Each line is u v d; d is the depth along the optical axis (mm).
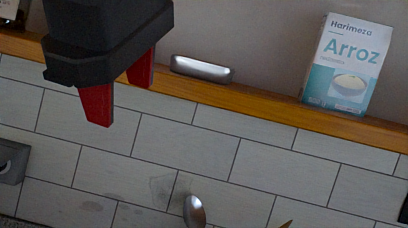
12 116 1090
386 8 1006
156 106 1062
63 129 1085
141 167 1083
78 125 1081
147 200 1093
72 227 1115
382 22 1010
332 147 1045
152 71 455
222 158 1067
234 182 1072
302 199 1066
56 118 1083
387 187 1048
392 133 823
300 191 1064
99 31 347
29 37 889
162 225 1098
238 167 1067
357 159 1045
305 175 1058
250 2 1025
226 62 1046
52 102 1078
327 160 1050
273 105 832
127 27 369
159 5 400
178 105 1058
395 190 1048
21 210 1119
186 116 1060
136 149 1078
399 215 1054
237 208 1080
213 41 1042
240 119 1052
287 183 1063
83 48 361
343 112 921
